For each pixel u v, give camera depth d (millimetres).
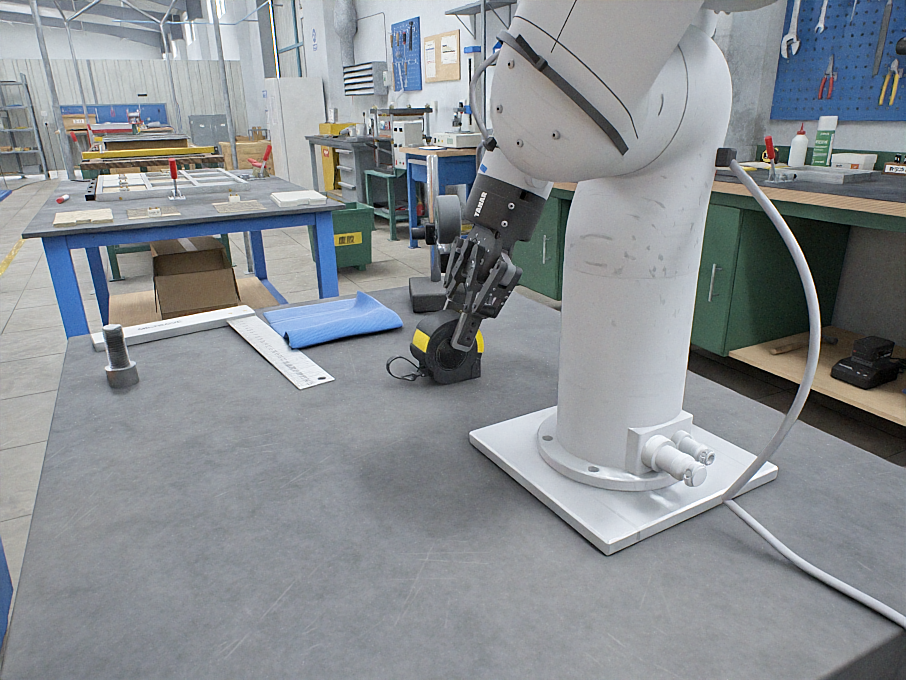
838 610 364
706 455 444
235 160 4286
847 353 2395
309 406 625
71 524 455
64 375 712
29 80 11150
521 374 687
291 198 2185
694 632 351
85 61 11424
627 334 431
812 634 348
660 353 437
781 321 2529
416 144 4934
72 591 391
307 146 7958
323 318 867
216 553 422
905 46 2226
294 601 379
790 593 377
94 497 486
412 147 4923
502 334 807
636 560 407
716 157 410
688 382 659
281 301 3186
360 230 4417
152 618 369
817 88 2605
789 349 2412
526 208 609
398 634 354
